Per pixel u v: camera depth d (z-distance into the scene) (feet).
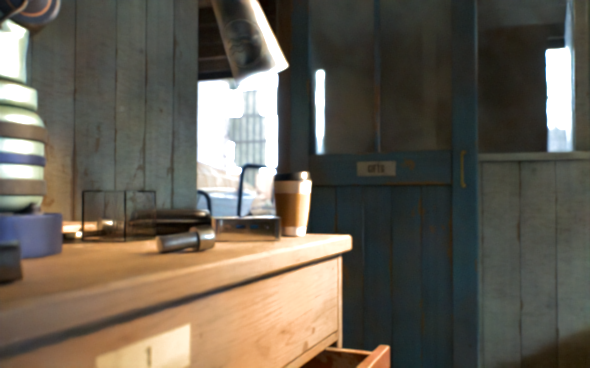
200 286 1.799
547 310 7.529
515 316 7.673
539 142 7.927
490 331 7.787
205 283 1.827
